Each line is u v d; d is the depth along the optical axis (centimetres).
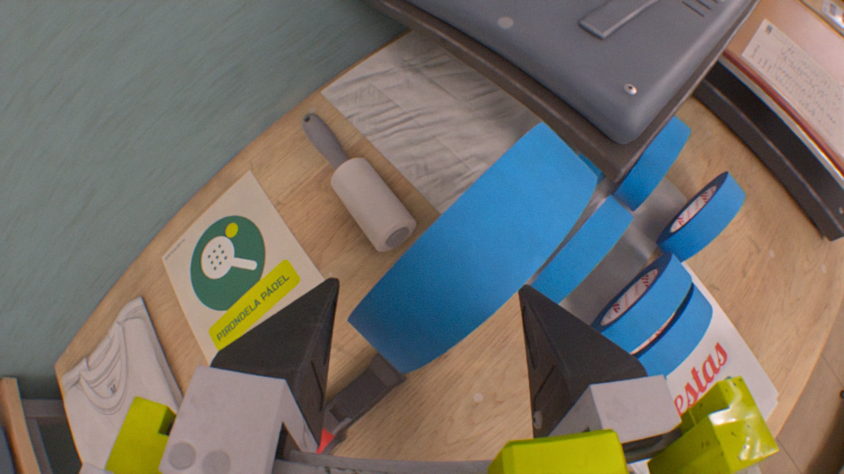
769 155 34.7
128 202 40.6
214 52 35.7
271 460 5.7
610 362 8.8
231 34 35.4
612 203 28.3
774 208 35.2
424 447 34.1
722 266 34.6
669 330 23.4
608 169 22.5
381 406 36.2
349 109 49.3
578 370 8.6
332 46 47.8
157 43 29.3
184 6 28.4
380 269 41.1
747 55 30.1
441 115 46.7
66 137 27.3
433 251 10.2
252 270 43.3
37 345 38.8
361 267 41.5
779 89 27.9
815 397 78.3
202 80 37.3
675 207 38.0
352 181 39.4
